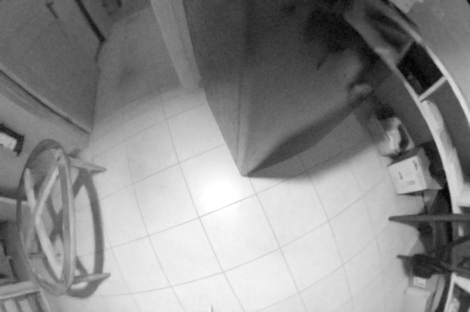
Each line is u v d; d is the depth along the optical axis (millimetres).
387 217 798
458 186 257
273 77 193
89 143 949
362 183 861
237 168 842
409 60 410
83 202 842
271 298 715
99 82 1113
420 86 357
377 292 659
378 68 209
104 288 698
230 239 803
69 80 678
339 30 116
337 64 182
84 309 618
